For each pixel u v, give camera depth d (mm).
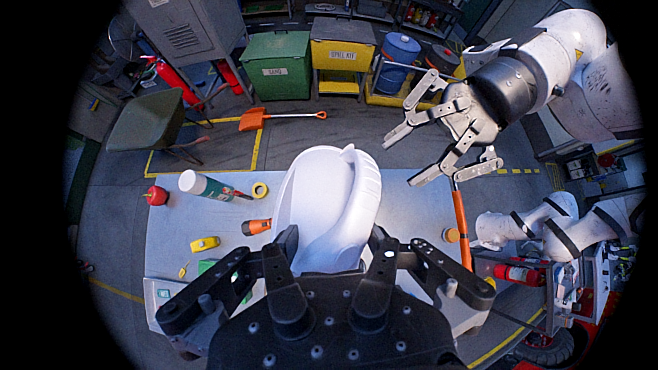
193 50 735
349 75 1630
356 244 107
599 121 65
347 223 110
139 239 823
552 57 71
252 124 1407
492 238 510
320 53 1060
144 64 1260
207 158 1223
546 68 76
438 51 1209
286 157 1368
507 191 1730
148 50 674
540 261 880
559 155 1856
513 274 927
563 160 2229
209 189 348
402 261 88
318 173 192
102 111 844
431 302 467
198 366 595
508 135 2153
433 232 556
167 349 559
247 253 74
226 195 429
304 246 123
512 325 1132
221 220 442
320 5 2216
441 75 1277
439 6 1981
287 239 97
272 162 1331
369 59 1150
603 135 68
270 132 1417
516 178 1857
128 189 913
